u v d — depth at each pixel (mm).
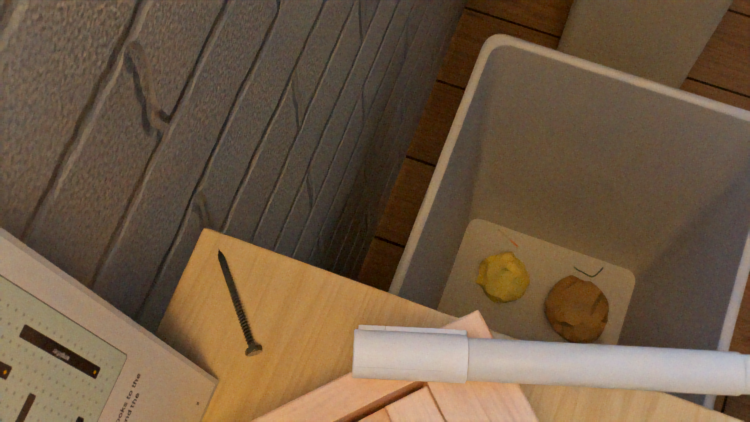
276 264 449
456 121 909
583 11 1189
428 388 366
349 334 439
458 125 907
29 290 311
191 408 416
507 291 1232
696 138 963
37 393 326
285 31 572
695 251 1022
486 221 1298
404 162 1330
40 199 348
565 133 1040
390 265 1283
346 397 362
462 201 1114
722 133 940
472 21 1398
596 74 928
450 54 1382
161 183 459
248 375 433
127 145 406
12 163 321
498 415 358
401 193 1315
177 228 504
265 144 613
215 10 451
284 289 445
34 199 344
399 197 1314
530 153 1103
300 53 621
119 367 363
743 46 1384
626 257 1247
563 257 1282
